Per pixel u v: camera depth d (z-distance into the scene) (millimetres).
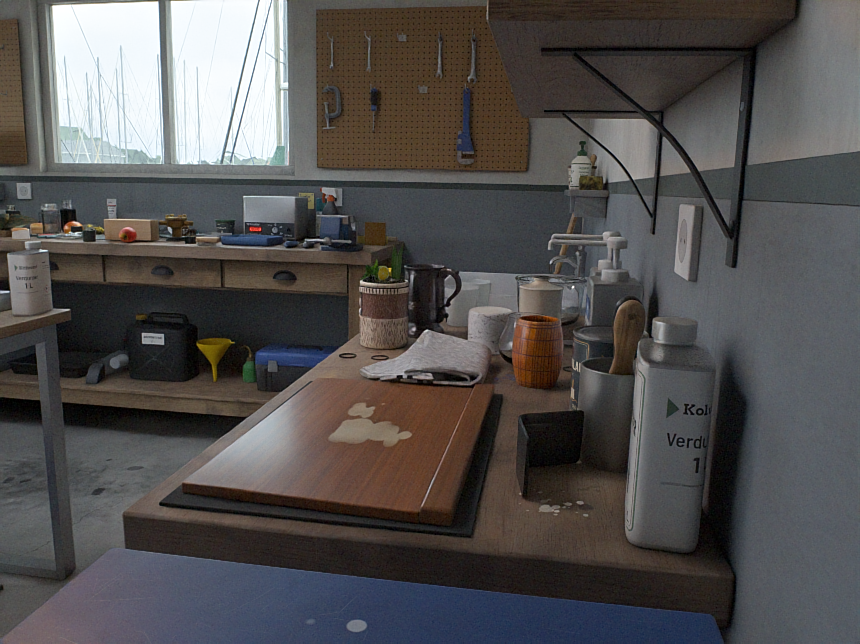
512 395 1049
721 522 622
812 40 460
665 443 582
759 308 546
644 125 1282
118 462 2902
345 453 765
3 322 1746
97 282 3030
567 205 3210
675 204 929
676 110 959
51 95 3593
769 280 525
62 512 2001
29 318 1804
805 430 439
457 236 3318
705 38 557
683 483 583
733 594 572
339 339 3506
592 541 615
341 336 3502
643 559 586
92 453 2990
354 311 2835
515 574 595
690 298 806
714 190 712
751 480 543
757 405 539
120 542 2255
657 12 500
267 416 882
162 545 648
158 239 3096
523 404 1006
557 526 642
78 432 3236
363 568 617
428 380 1037
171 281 2956
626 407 754
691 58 642
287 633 444
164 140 3527
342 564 620
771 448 501
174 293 3610
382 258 2927
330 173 3366
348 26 3207
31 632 436
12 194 3665
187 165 3530
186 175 3488
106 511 2466
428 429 847
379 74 3222
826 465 404
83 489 2637
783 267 495
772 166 529
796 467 450
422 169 3291
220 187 3468
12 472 2771
